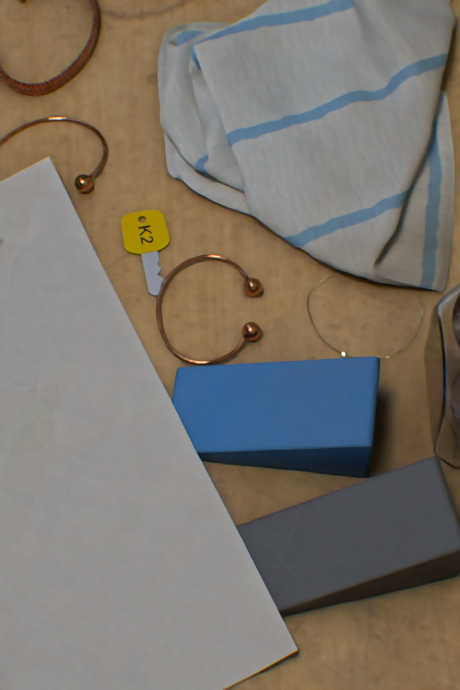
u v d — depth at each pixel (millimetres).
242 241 935
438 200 940
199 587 850
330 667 834
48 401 895
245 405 872
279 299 919
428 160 949
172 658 836
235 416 871
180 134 943
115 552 859
